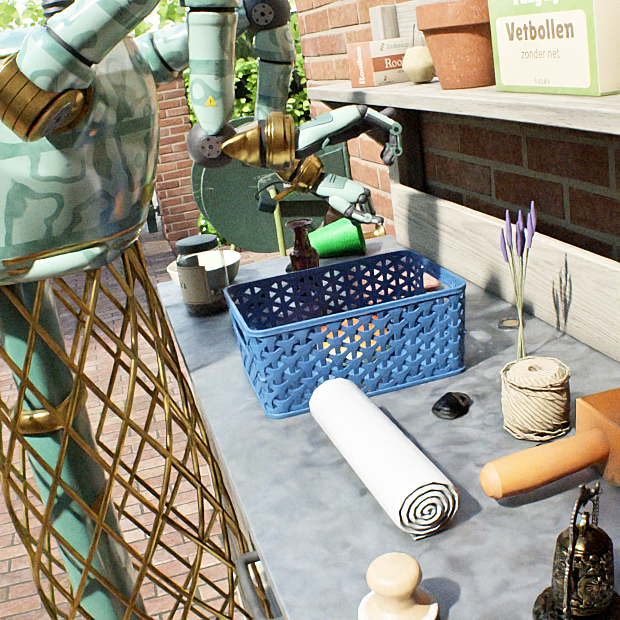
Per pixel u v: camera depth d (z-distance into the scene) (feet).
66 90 2.487
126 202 3.074
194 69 2.551
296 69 18.123
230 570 3.691
